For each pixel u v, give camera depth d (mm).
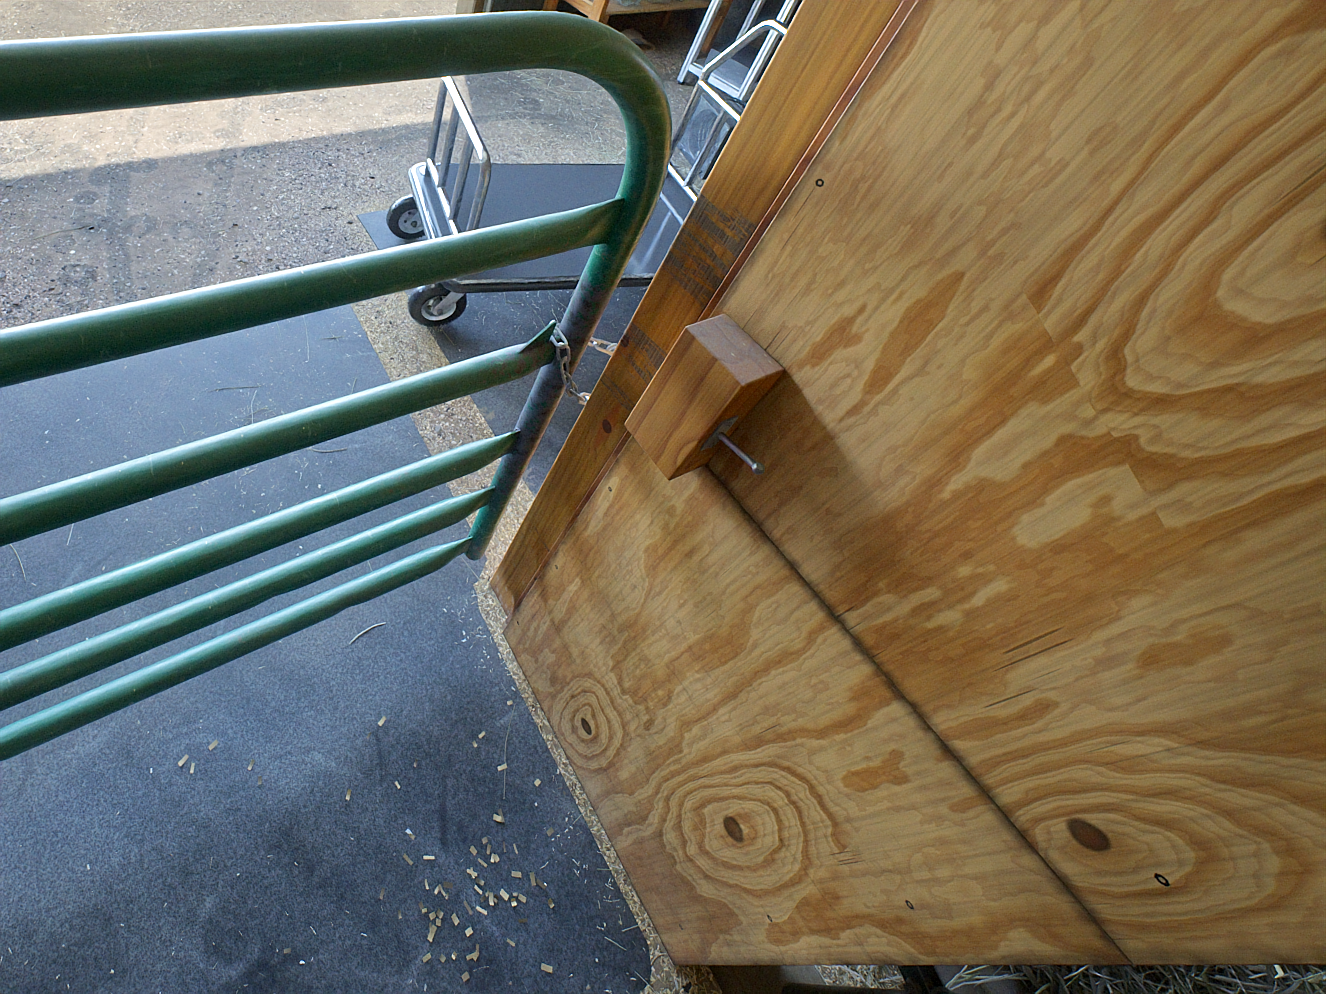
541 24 566
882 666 673
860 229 602
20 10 3607
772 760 838
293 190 2698
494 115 3381
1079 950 562
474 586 1599
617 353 994
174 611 1089
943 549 595
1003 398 528
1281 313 391
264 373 1992
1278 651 421
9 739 1115
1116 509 479
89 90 429
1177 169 417
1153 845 500
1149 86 421
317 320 2178
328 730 1346
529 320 2300
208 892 1151
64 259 2247
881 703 682
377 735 1350
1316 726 413
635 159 770
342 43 493
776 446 734
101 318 591
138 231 2397
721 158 757
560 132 3332
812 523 713
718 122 2233
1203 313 420
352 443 1850
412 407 903
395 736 1353
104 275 2215
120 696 1182
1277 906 446
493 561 1647
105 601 907
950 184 531
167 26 3683
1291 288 386
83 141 2771
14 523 710
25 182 2525
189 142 2860
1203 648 452
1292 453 399
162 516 1631
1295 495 401
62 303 2102
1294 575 408
